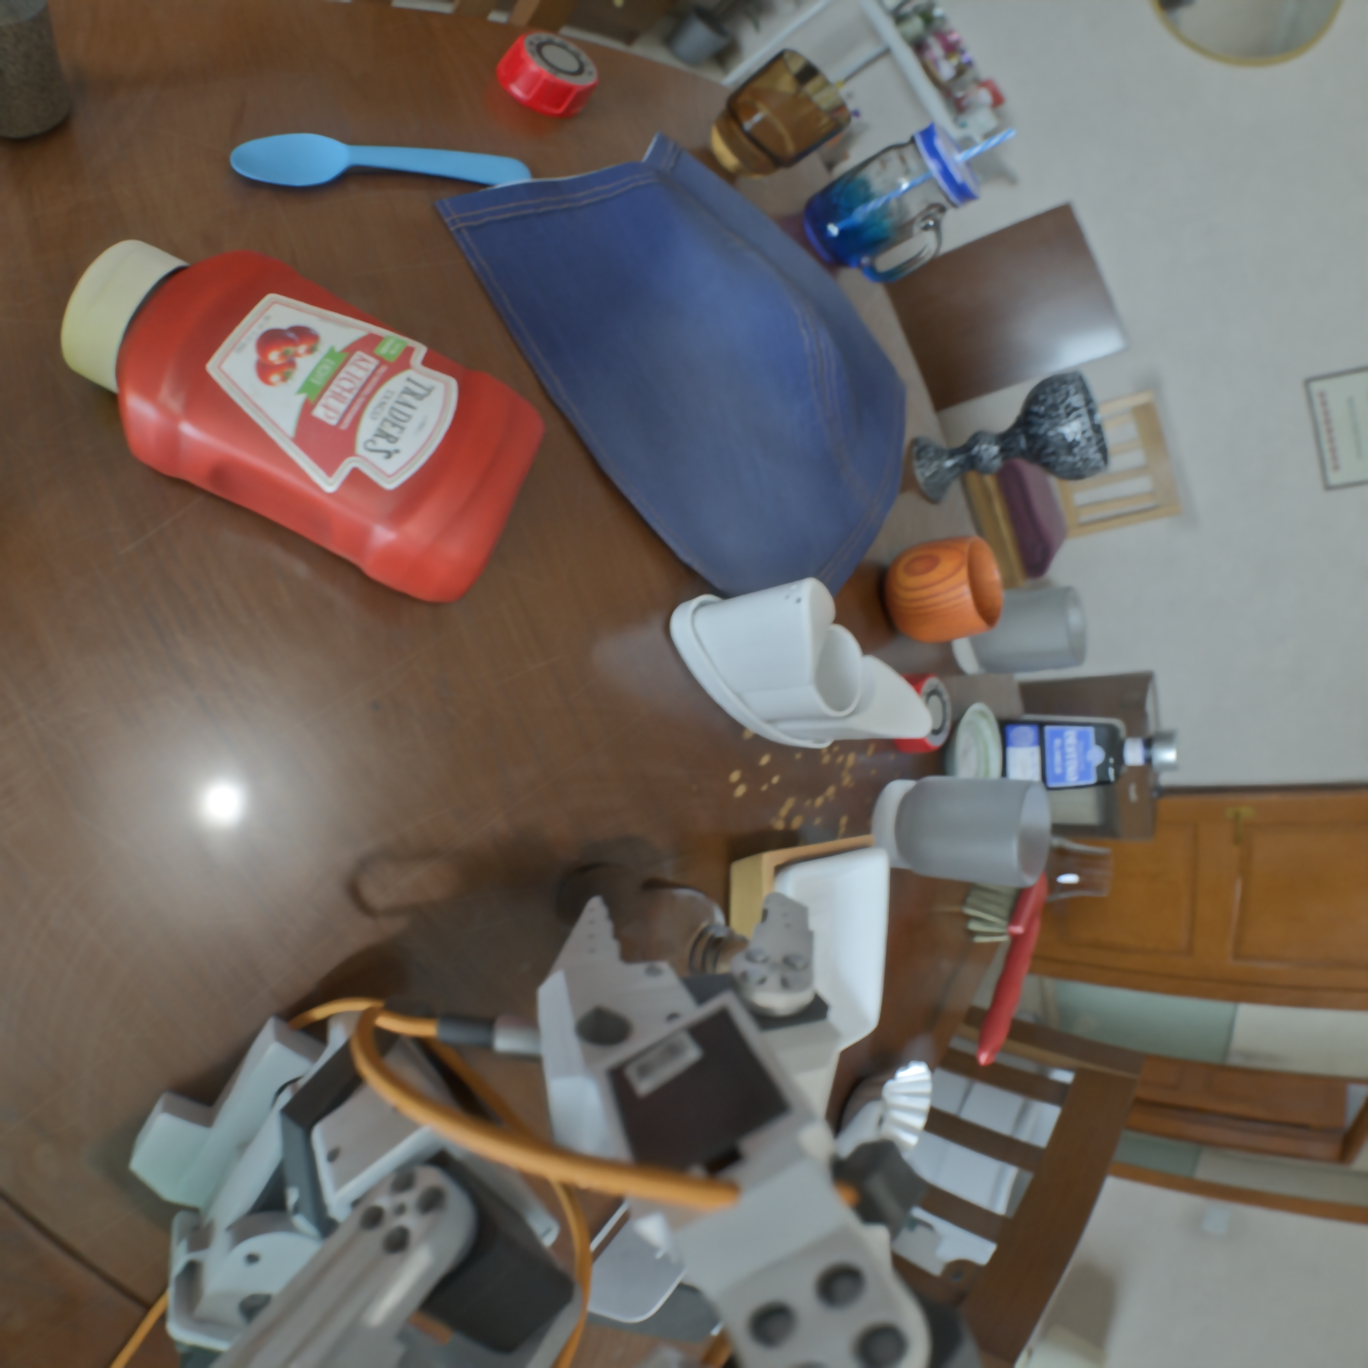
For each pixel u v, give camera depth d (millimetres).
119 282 94
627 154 288
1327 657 1332
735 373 327
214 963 143
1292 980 1577
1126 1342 859
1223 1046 2127
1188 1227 1081
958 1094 981
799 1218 58
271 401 130
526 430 187
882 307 489
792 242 393
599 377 265
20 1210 70
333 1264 62
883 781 409
